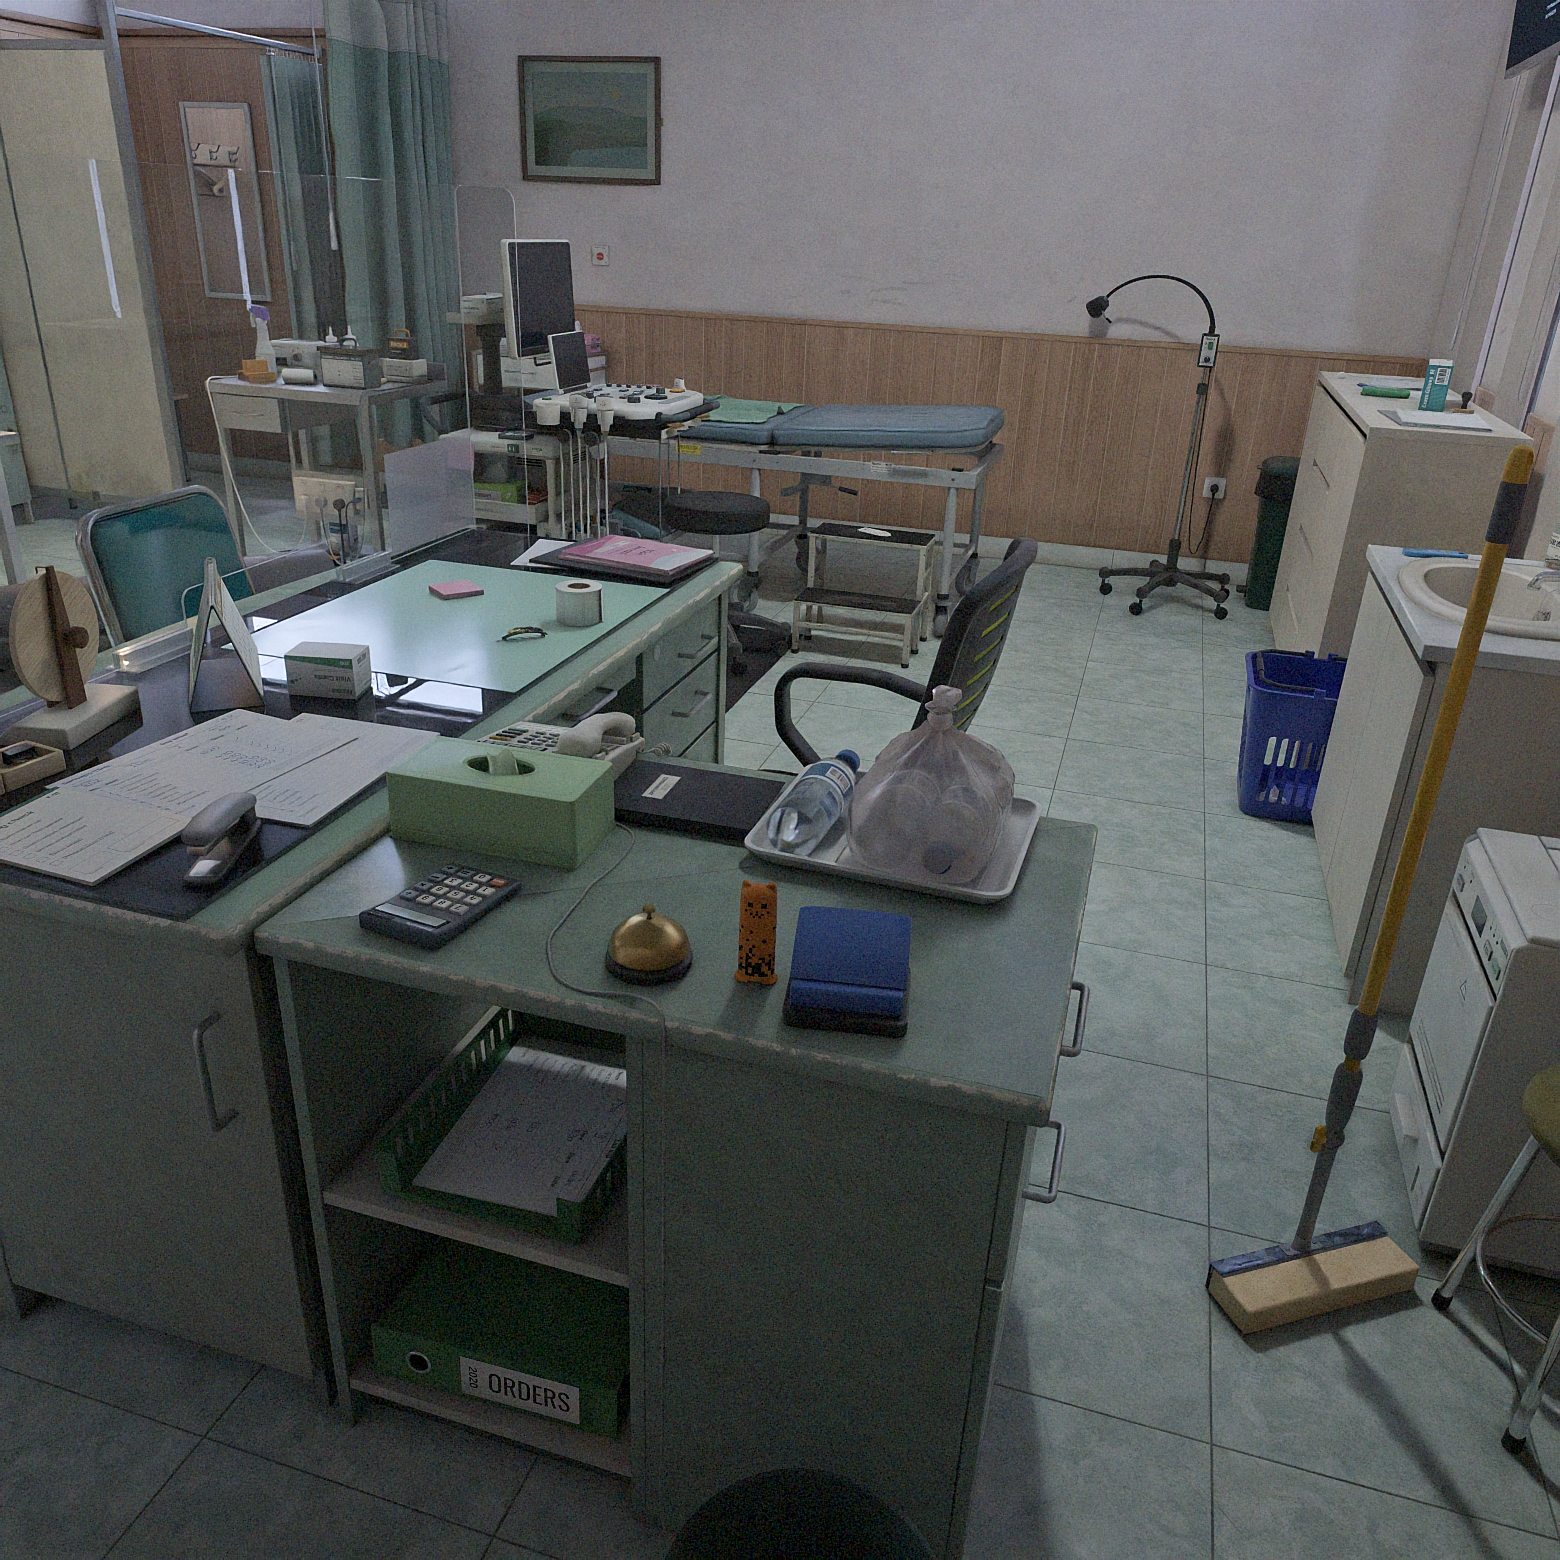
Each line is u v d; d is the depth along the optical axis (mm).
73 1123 1484
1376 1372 1701
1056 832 1527
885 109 5256
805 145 5402
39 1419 1555
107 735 1634
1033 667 4398
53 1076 1460
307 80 5752
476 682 1867
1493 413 3741
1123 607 5155
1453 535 3233
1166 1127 2152
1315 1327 1767
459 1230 1365
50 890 1284
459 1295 1558
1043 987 1212
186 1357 1647
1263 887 2966
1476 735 2254
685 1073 1180
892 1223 1176
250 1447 1532
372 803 1498
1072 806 3343
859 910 1187
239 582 2782
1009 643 4643
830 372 5733
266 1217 1444
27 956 1391
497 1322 1521
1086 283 5284
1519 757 2246
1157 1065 2314
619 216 5752
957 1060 1101
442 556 2537
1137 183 5086
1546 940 1660
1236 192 4996
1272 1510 1510
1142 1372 1686
